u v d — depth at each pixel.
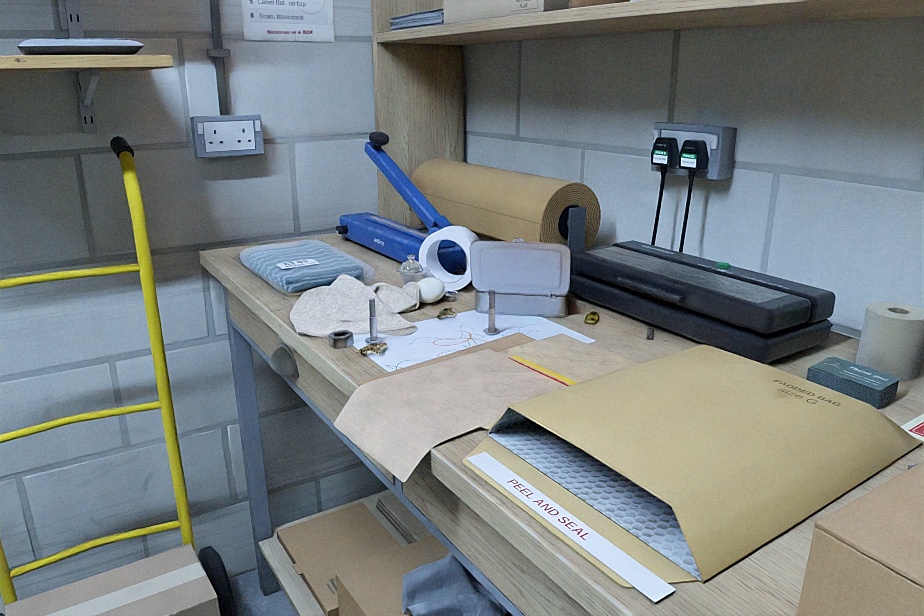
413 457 0.693
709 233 1.196
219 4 1.426
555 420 0.639
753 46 1.061
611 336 0.995
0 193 1.299
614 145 1.350
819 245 1.027
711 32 1.120
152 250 1.485
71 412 1.477
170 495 1.652
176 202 1.485
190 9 1.398
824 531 0.388
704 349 0.814
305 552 1.616
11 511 1.457
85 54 1.107
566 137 1.462
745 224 1.131
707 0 0.831
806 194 1.031
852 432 0.643
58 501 1.508
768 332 0.859
